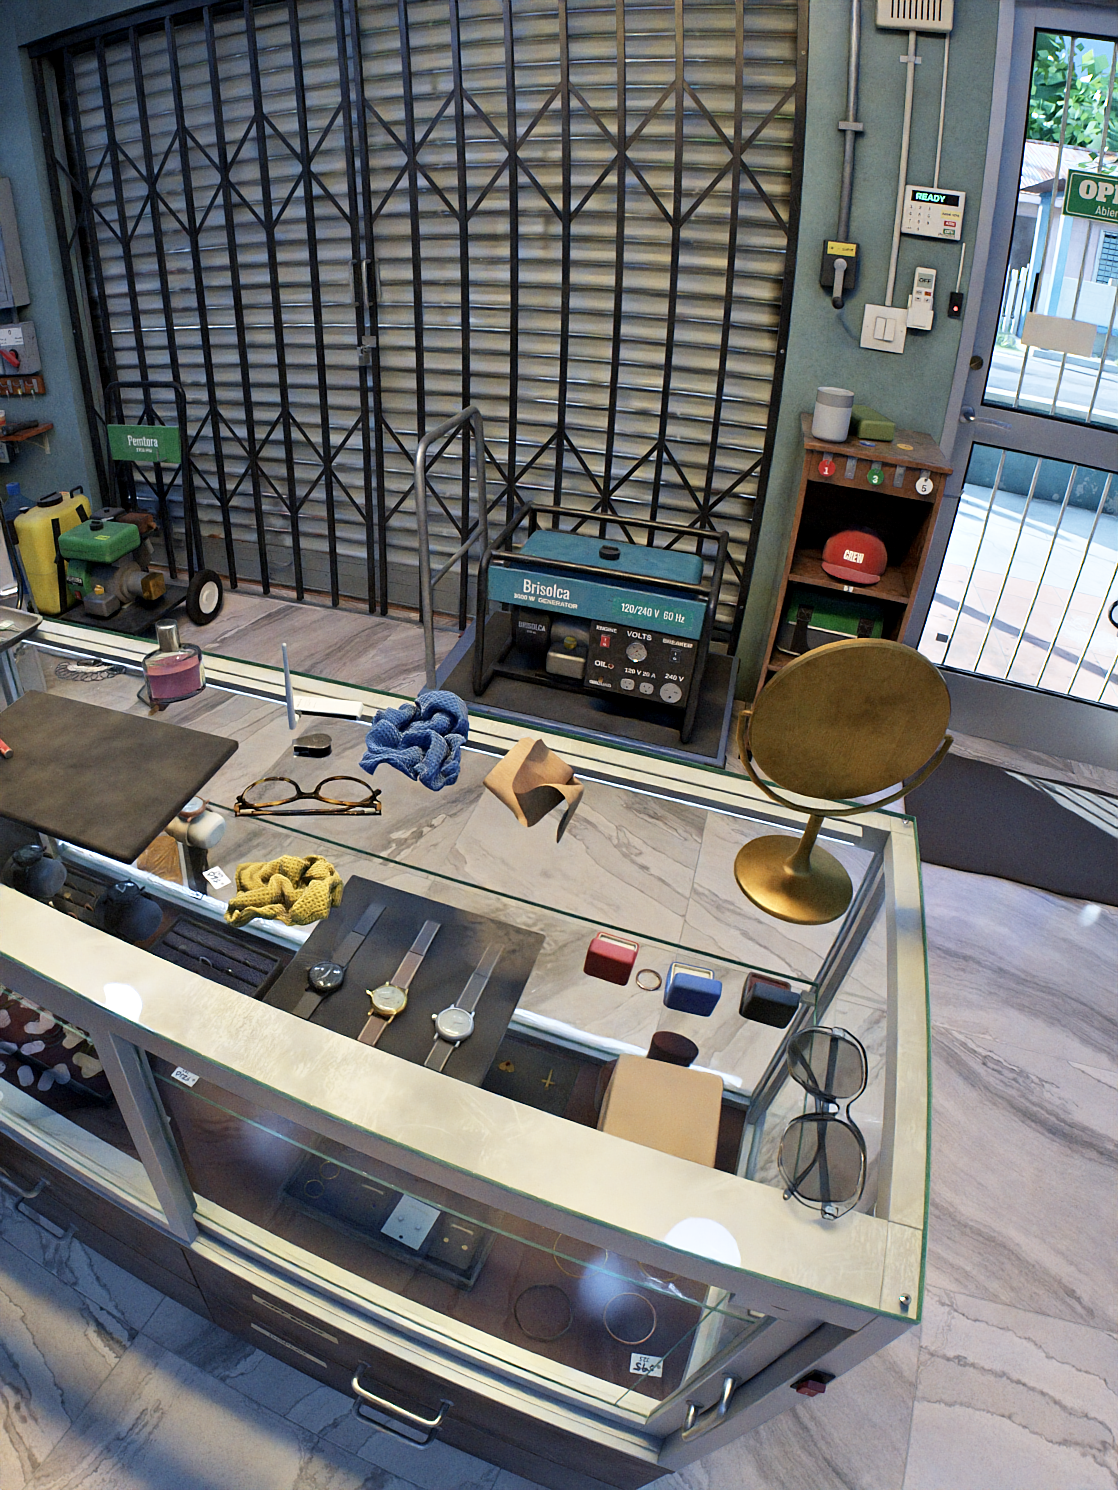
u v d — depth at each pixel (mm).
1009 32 1192
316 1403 1054
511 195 2119
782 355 1958
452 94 2043
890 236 1603
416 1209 912
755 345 2101
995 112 1306
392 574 3193
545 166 2136
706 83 1777
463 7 1982
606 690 2071
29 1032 1189
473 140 2190
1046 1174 1091
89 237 2912
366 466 2859
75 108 2649
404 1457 970
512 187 2104
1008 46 1210
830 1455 840
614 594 1921
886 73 1402
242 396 3136
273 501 3328
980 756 2098
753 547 2279
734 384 2197
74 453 3456
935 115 1391
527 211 2233
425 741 824
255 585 3519
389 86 2227
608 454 2387
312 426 3042
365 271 2435
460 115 2057
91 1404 1070
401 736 852
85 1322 1187
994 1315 928
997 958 1513
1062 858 1700
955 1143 1198
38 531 3150
